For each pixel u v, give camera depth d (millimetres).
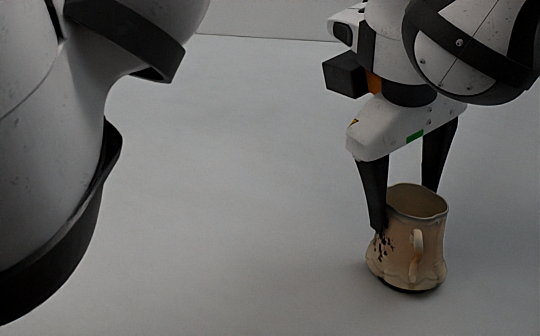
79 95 318
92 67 330
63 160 303
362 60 744
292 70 1401
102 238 919
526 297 824
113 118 1215
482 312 802
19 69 275
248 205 987
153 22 329
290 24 1541
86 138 320
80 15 311
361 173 792
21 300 304
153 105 1260
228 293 827
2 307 301
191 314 796
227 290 832
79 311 800
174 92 1308
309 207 983
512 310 805
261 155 1108
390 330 776
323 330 776
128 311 800
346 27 768
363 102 1276
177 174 1057
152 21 329
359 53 745
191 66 1415
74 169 312
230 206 984
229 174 1058
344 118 1220
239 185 1032
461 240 919
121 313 797
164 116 1223
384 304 812
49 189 297
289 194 1012
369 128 750
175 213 969
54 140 295
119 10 317
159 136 1160
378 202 797
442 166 829
